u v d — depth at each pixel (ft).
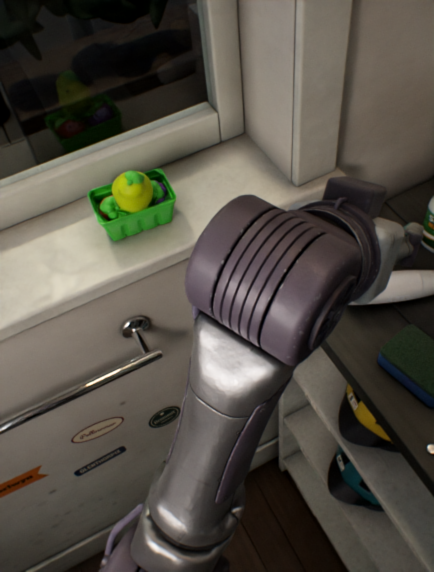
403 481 3.108
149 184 2.422
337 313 0.909
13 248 2.659
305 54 2.179
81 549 4.791
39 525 4.189
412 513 3.002
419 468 2.205
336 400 3.438
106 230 2.528
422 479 2.222
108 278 2.491
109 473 4.110
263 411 1.038
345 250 0.865
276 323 0.853
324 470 4.083
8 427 2.683
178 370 3.525
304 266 0.840
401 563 3.668
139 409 3.648
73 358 2.950
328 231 1.047
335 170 2.766
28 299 2.460
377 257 1.127
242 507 1.309
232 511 1.291
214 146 2.977
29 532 4.195
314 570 4.799
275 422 4.896
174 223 2.654
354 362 2.485
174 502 1.226
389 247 1.141
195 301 0.952
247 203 0.922
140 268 2.523
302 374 3.569
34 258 2.606
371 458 3.202
